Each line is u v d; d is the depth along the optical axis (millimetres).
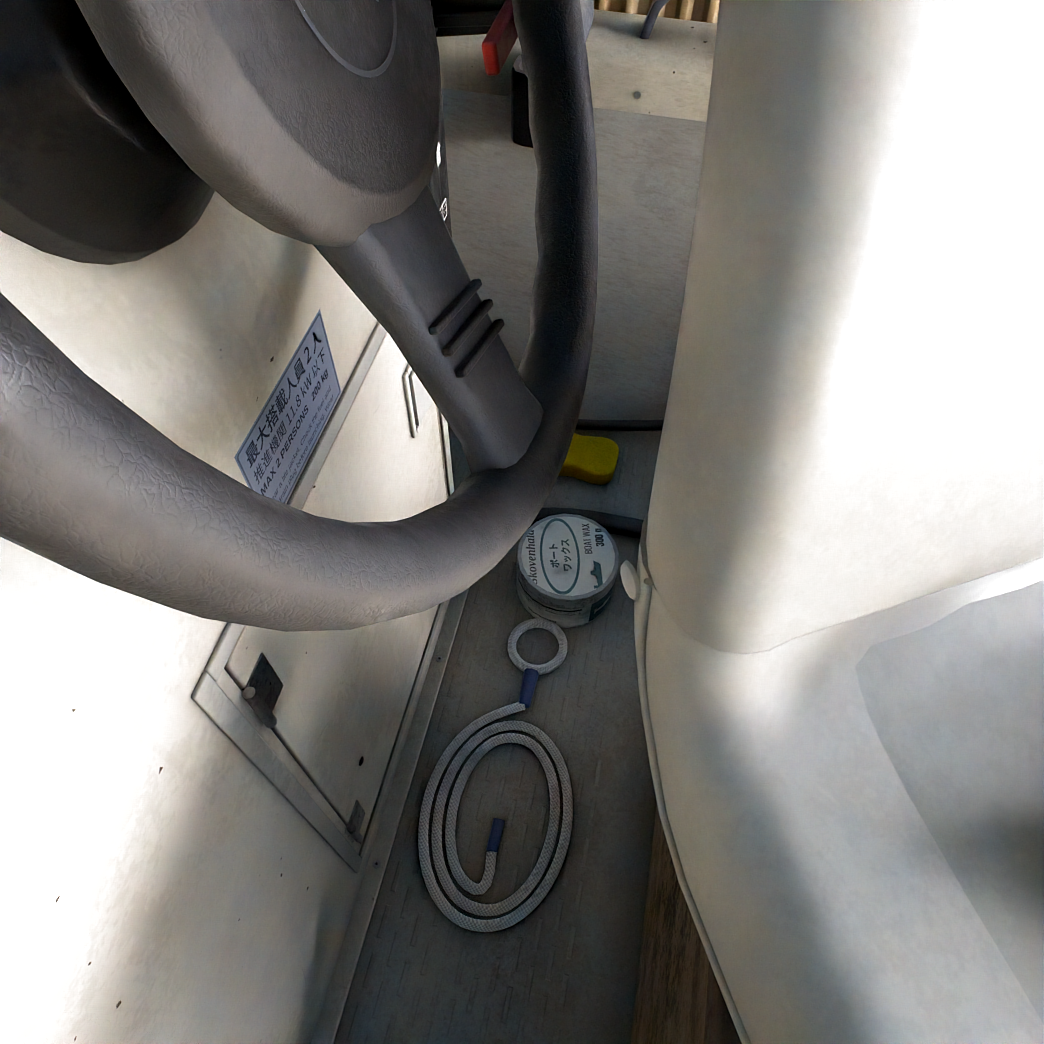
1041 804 303
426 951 684
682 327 238
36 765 238
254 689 376
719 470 232
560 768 773
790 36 176
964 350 219
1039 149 195
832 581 261
